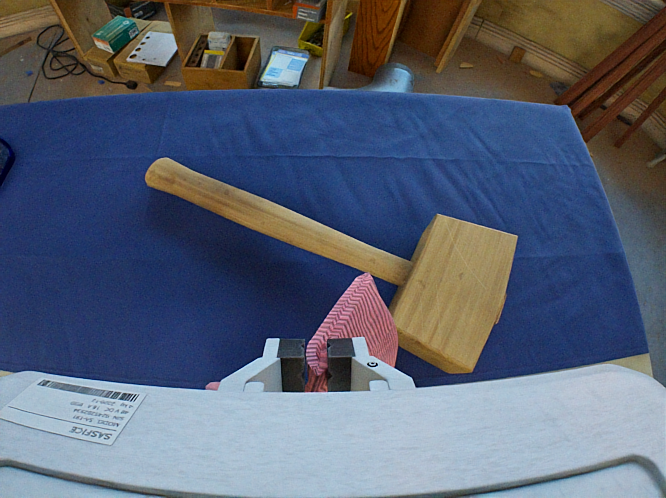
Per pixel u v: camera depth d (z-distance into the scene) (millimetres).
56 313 323
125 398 90
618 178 1419
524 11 1509
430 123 429
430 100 443
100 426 78
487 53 1740
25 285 334
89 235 360
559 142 424
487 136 423
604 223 371
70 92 1580
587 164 407
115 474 64
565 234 368
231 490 62
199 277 344
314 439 77
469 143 418
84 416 81
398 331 270
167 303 332
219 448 74
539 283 343
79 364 303
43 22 1796
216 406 90
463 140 419
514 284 343
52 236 358
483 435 73
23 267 342
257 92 442
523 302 335
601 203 383
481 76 1656
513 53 1680
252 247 358
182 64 1553
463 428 76
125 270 344
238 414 87
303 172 395
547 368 305
